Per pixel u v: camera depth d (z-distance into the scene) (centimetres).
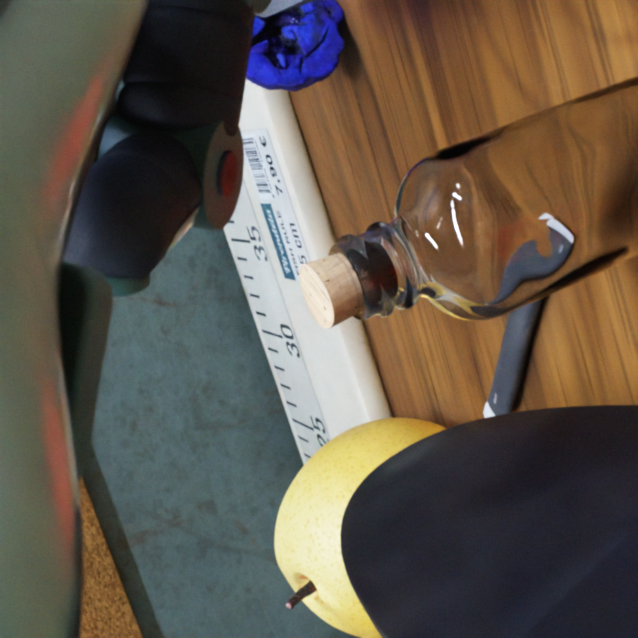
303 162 52.9
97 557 65.3
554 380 40.7
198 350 66.8
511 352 41.2
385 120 45.1
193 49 13.2
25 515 5.9
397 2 41.0
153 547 67.0
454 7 37.8
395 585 31.1
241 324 67.4
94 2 7.7
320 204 53.3
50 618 5.9
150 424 66.3
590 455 31.7
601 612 26.8
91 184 12.2
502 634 27.7
